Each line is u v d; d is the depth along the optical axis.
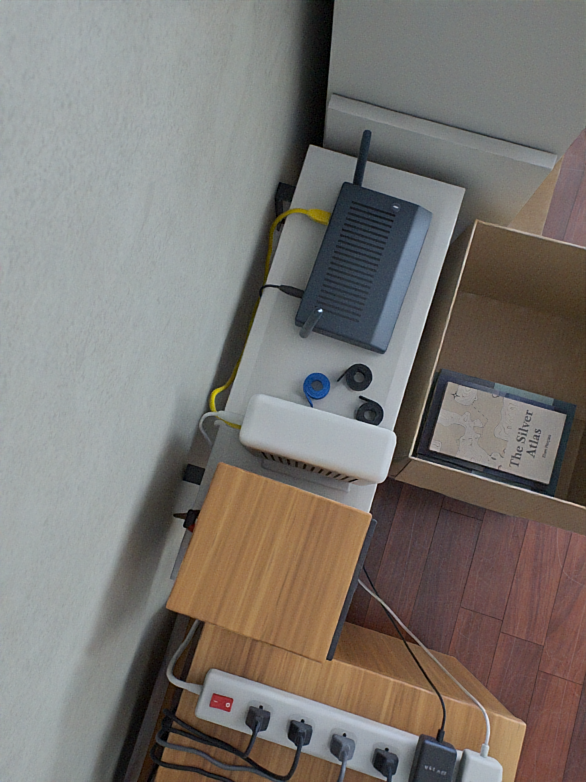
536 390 1.287
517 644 1.547
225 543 0.720
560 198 1.657
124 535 0.740
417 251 0.971
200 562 0.718
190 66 0.503
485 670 1.542
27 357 0.381
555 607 1.555
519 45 0.771
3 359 0.355
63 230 0.378
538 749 1.524
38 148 0.329
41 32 0.306
